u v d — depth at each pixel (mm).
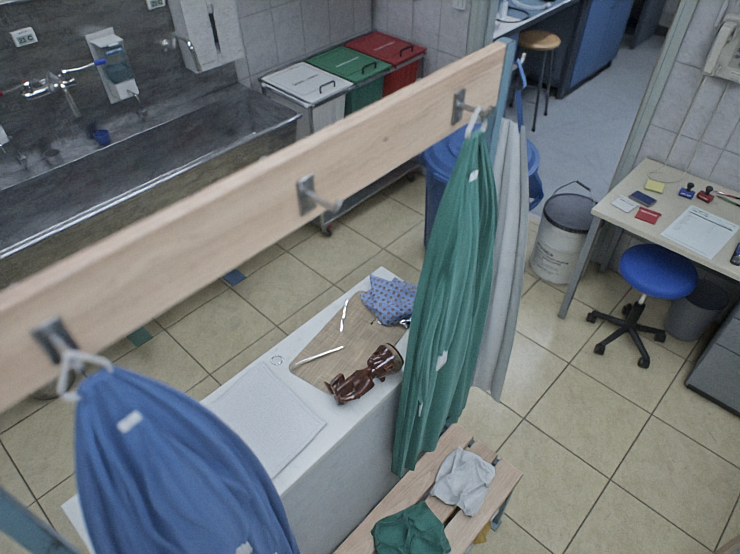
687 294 2287
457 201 992
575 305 2898
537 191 2664
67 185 2316
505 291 1424
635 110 4458
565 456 2279
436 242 1037
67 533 2060
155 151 2546
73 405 2462
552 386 2530
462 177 966
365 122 774
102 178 2414
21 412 2436
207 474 779
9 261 1902
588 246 2460
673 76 2327
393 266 3119
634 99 4598
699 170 2460
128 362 2634
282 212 736
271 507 1073
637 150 2600
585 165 3871
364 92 2918
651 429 2369
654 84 2388
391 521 1641
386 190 3657
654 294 2285
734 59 2101
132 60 2367
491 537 2046
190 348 2695
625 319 2705
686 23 2178
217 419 760
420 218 3439
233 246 698
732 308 2608
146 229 591
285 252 3214
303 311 2871
